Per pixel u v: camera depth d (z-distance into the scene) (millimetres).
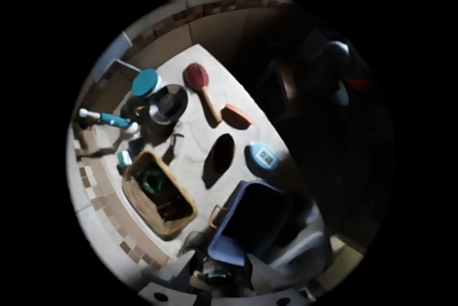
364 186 1562
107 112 310
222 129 387
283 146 408
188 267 79
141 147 351
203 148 383
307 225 434
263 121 399
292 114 613
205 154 385
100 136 292
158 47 262
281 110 1035
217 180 391
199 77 349
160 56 311
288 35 580
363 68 145
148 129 362
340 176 1430
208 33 336
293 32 542
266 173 405
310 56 781
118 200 277
